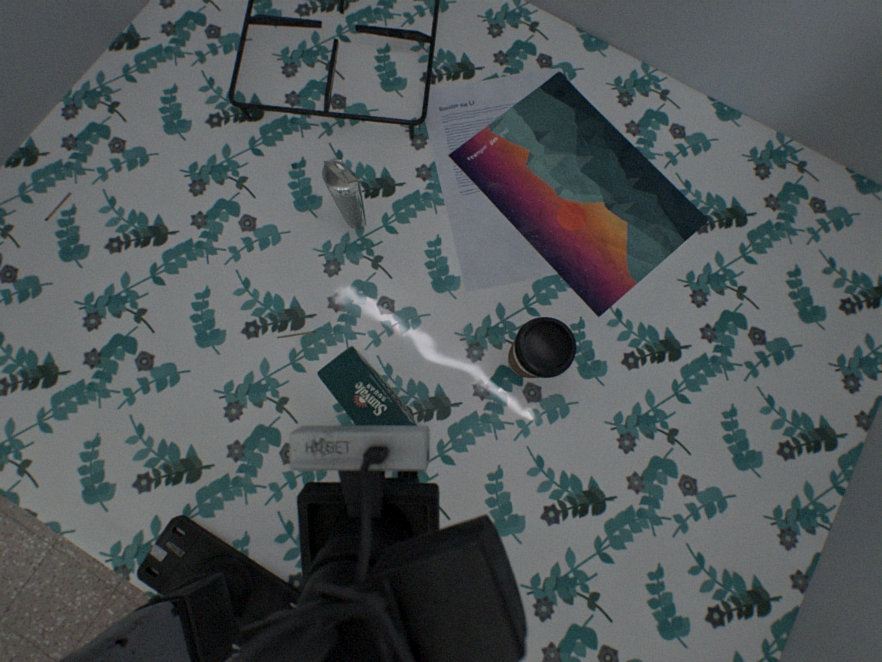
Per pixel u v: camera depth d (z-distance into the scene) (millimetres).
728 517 551
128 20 662
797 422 576
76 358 569
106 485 540
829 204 637
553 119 651
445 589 218
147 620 355
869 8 488
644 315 599
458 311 593
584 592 531
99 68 650
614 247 615
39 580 1176
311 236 608
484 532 233
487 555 220
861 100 567
